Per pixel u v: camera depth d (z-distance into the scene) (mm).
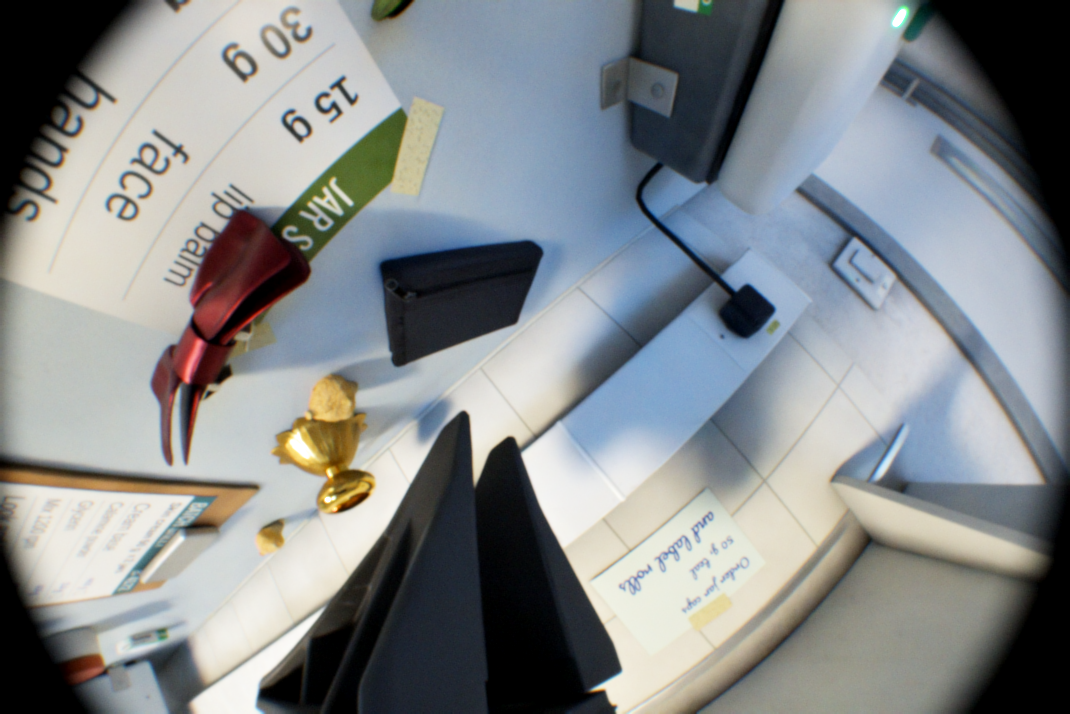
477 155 134
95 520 89
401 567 61
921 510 130
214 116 53
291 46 53
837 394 241
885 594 147
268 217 91
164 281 74
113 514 99
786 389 255
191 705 231
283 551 313
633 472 232
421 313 175
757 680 181
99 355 65
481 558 83
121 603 141
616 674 56
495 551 81
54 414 56
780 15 62
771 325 237
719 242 310
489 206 167
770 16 65
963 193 301
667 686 204
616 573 244
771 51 75
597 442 244
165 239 66
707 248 310
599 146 178
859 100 83
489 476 98
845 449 226
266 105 62
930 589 115
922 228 313
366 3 55
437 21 72
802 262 292
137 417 93
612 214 260
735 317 228
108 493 91
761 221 316
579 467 241
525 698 53
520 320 311
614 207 253
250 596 305
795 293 240
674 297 303
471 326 223
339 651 60
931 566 126
